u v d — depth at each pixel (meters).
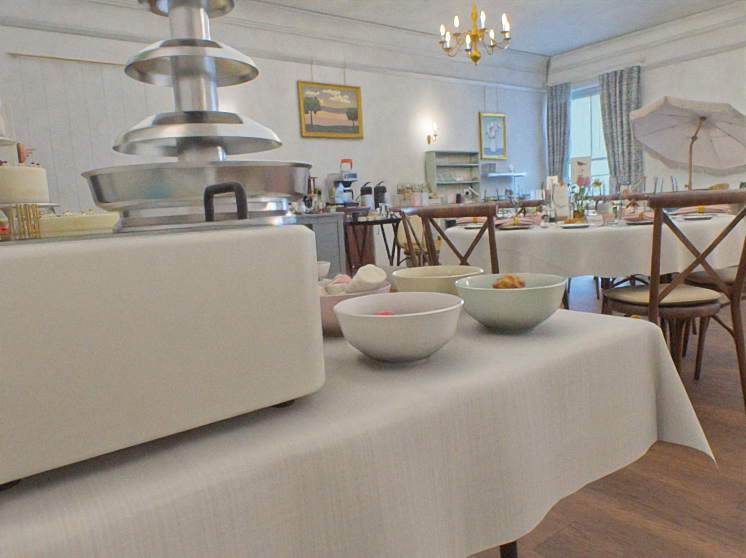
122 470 0.356
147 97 5.461
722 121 6.372
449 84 7.936
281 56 6.280
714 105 5.852
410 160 7.585
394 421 0.430
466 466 0.482
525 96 8.984
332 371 0.546
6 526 0.297
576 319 0.711
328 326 0.666
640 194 3.545
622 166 8.274
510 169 8.602
